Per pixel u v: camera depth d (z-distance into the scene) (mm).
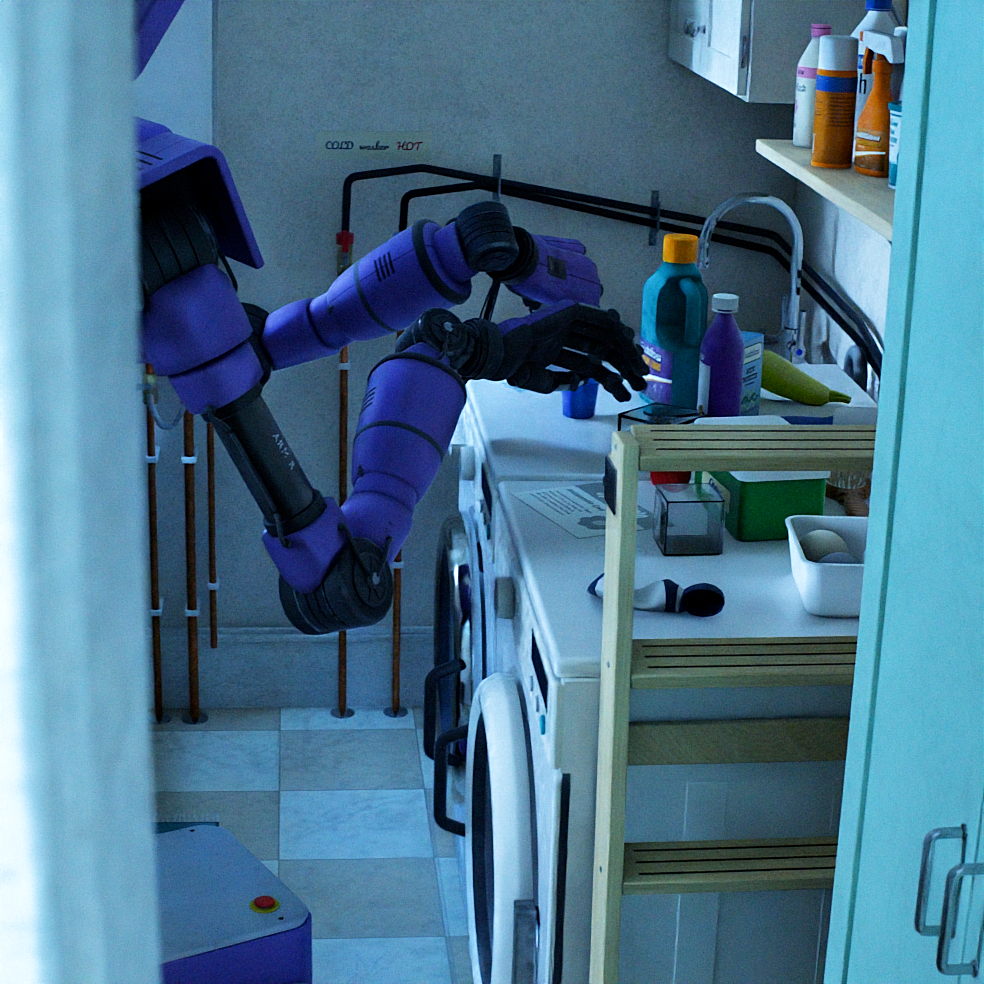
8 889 333
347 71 4132
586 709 2329
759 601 2505
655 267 4328
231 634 4468
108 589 392
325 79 4132
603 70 4188
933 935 1687
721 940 2443
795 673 2235
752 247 4300
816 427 2235
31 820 330
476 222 3021
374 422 2770
